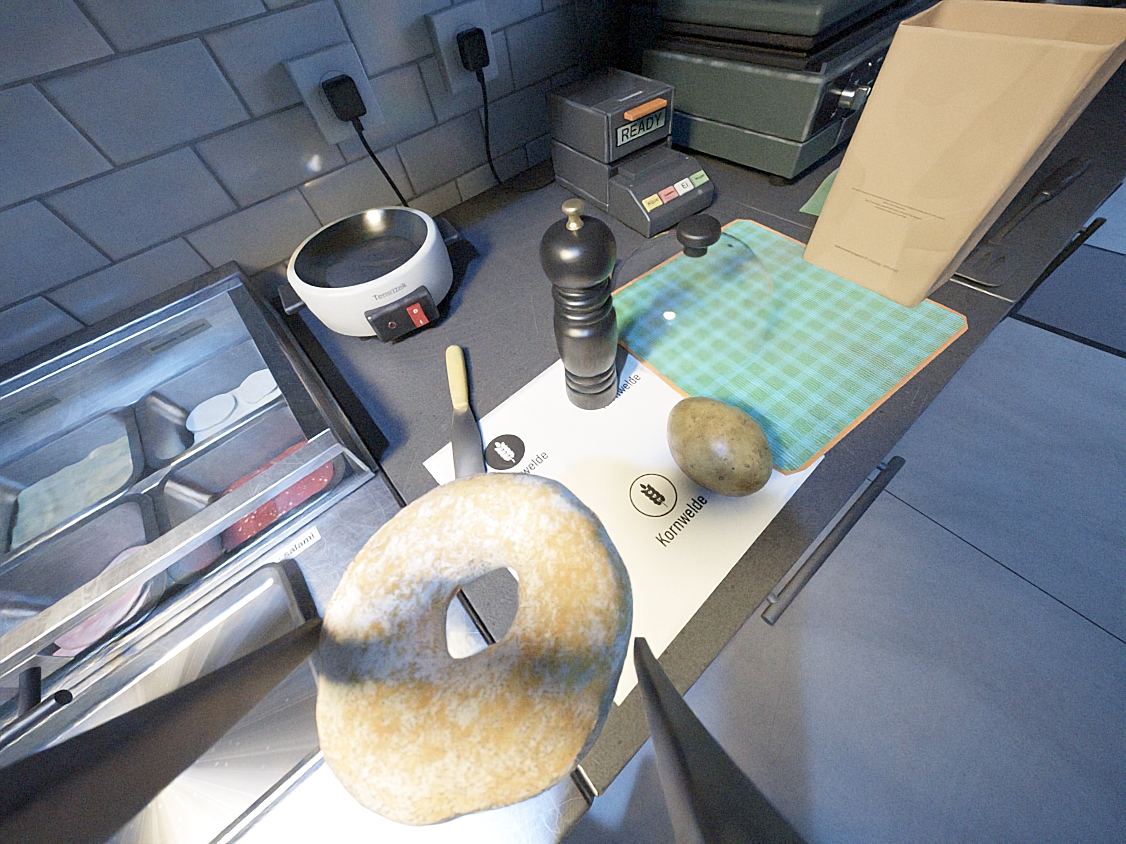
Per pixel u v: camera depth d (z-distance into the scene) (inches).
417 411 17.64
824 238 18.84
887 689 37.86
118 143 17.14
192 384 21.62
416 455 16.32
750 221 22.56
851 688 38.19
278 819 10.41
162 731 2.97
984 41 12.10
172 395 21.32
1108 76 12.16
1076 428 49.98
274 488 13.23
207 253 21.01
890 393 15.27
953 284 18.21
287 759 11.06
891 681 38.16
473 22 21.79
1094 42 12.38
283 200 21.74
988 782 33.80
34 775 2.44
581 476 14.86
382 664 4.12
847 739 36.22
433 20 20.68
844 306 18.07
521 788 3.61
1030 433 50.27
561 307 12.87
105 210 17.98
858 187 16.66
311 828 10.23
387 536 5.06
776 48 20.89
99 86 16.05
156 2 15.79
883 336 16.85
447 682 4.02
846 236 18.04
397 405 17.97
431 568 4.94
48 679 13.20
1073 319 58.98
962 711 36.43
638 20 26.12
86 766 2.55
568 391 16.29
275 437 19.43
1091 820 32.08
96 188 17.47
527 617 4.35
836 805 34.00
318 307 18.78
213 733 3.40
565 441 15.83
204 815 10.60
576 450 15.54
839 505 13.24
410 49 21.54
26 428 19.20
